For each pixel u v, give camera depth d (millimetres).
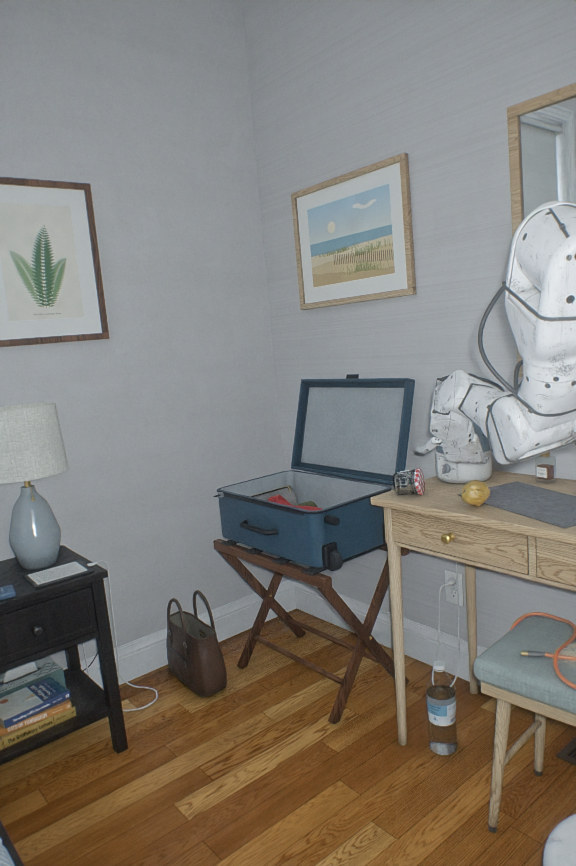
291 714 2017
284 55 2314
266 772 1752
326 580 1825
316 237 2327
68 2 2025
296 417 2611
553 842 972
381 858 1424
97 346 2169
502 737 1420
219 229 2449
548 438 921
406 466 2189
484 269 1829
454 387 1202
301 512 1860
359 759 1772
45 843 1552
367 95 2049
